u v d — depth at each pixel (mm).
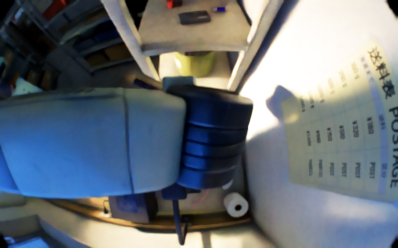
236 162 101
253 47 370
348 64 107
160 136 67
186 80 196
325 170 177
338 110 147
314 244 149
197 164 89
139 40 327
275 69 328
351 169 116
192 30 375
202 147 85
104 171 56
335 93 149
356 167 106
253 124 533
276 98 348
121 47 1351
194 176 92
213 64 731
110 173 58
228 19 391
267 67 368
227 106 78
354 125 115
